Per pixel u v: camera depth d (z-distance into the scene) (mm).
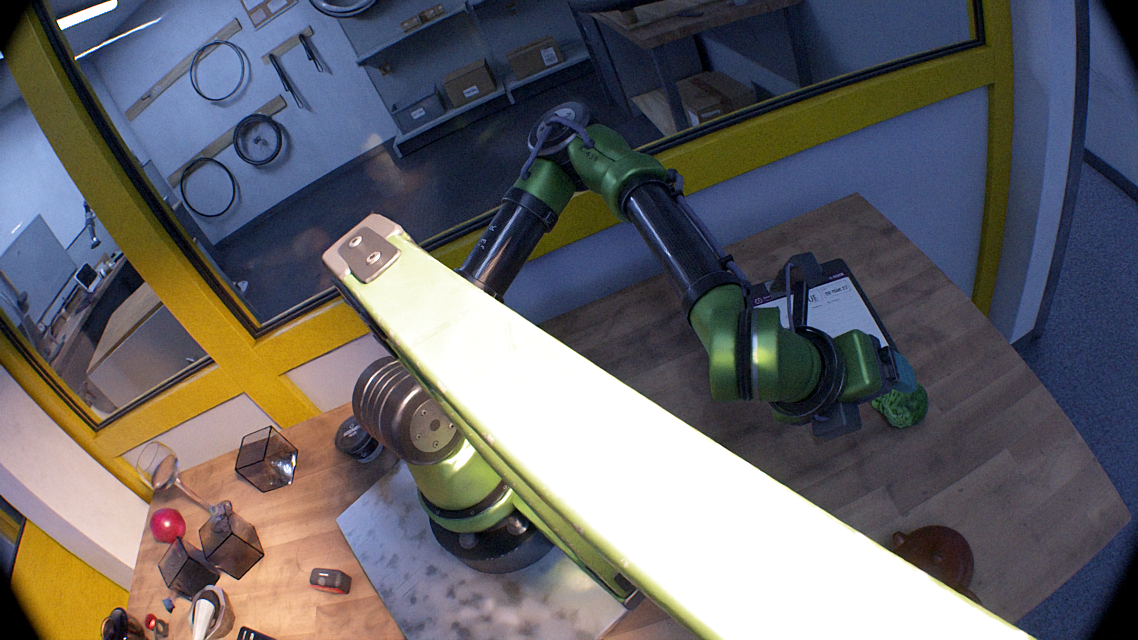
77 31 2395
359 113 4420
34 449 829
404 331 158
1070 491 376
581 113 530
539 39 4170
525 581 571
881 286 689
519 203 528
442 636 547
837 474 537
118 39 3301
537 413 117
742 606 73
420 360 146
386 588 619
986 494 434
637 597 438
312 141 4475
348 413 920
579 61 4042
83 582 1007
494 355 135
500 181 3244
